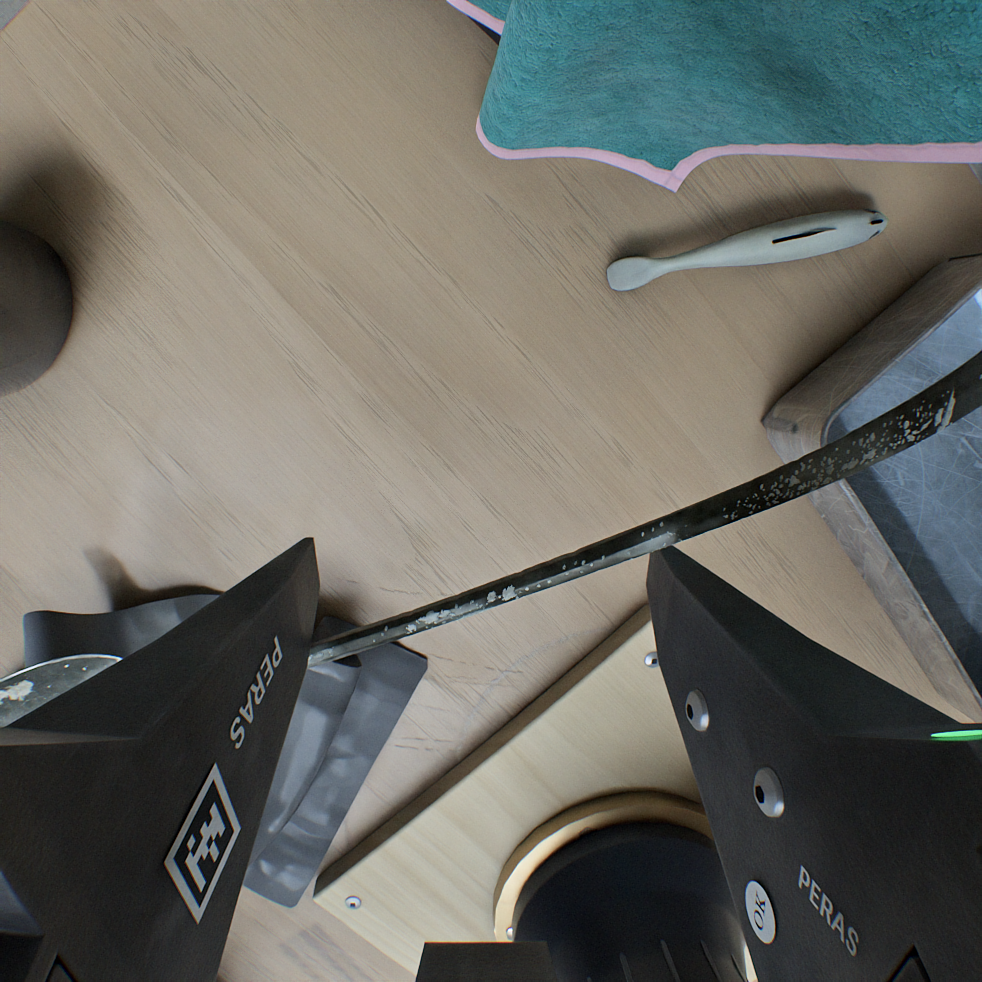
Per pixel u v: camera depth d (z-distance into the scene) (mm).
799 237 281
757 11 170
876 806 62
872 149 200
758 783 83
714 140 266
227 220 293
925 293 300
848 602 348
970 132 160
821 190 313
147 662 83
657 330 317
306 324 303
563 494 325
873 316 325
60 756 56
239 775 92
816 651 88
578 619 336
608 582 334
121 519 309
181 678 80
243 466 310
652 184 306
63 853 56
